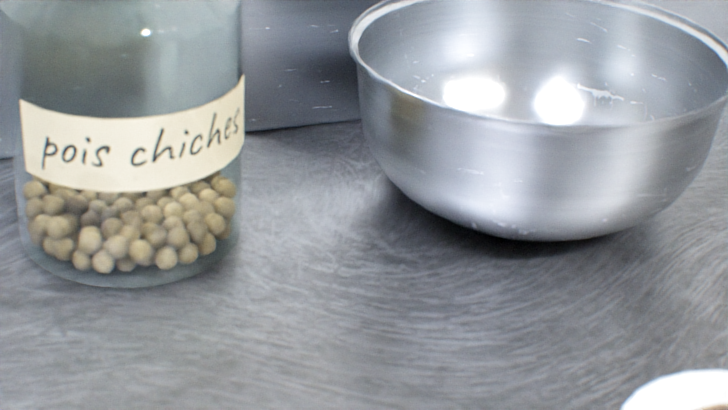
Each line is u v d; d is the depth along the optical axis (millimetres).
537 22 595
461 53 597
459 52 596
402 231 529
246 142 599
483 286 493
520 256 515
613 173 469
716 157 604
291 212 540
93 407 418
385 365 445
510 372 444
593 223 485
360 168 580
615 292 493
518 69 603
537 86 603
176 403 421
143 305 473
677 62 560
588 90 596
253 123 605
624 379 443
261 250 511
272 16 583
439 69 594
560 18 592
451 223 537
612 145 461
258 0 577
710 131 493
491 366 447
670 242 530
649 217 502
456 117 466
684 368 450
